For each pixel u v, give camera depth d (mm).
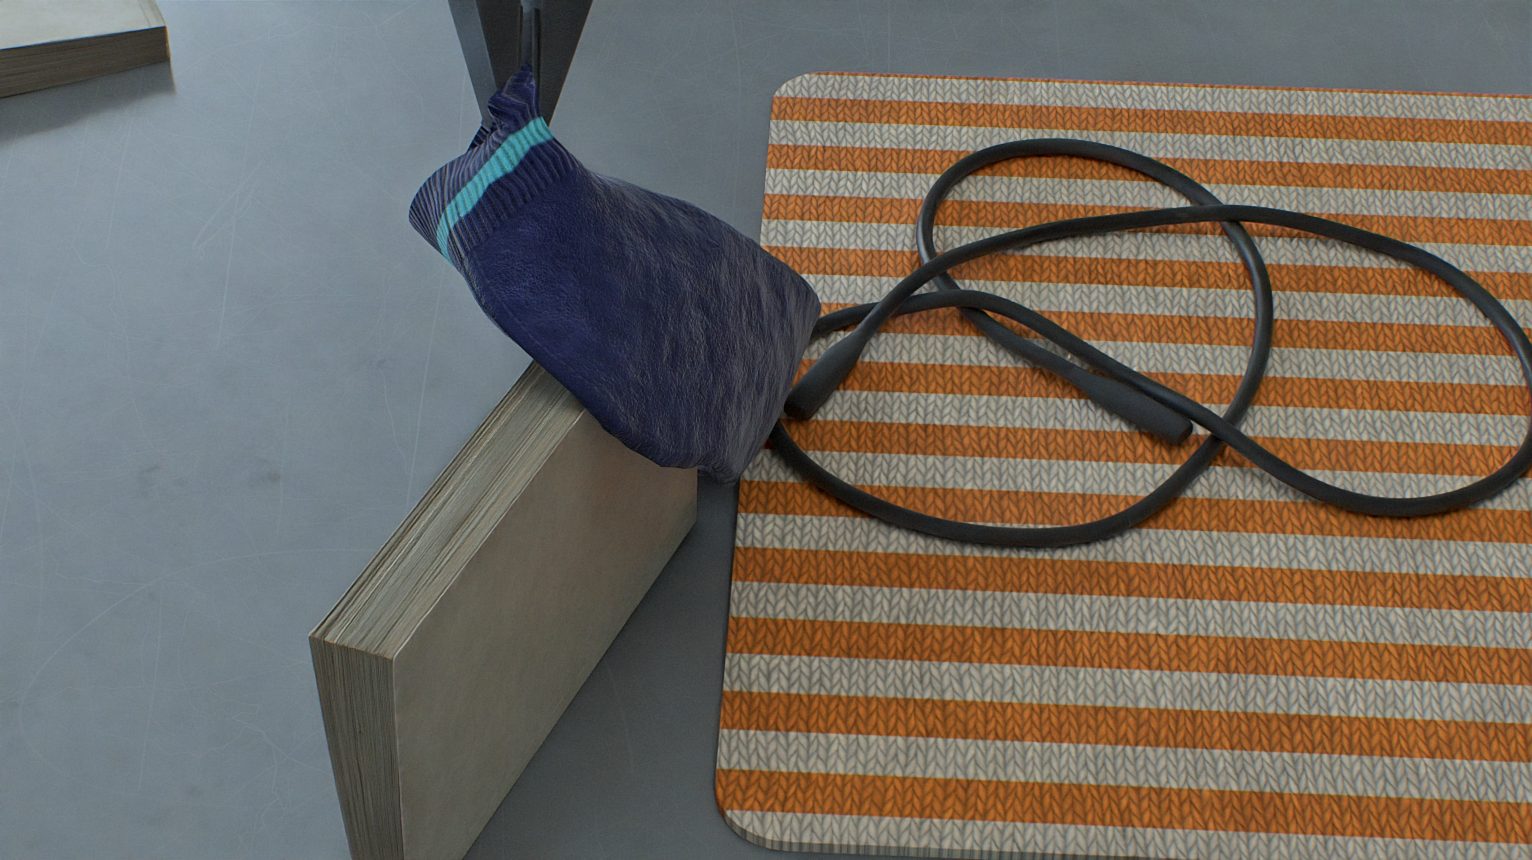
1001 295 936
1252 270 939
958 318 926
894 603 826
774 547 844
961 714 793
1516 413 892
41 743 788
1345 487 865
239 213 974
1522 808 768
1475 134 1007
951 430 884
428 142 1006
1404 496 863
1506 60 1050
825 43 1056
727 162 998
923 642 814
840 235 960
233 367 912
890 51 1052
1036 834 760
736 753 782
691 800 774
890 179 984
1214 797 770
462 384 906
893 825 762
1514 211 972
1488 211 972
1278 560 841
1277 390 900
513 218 737
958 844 757
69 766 782
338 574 840
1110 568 838
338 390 904
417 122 1016
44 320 929
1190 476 862
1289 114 1016
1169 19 1070
